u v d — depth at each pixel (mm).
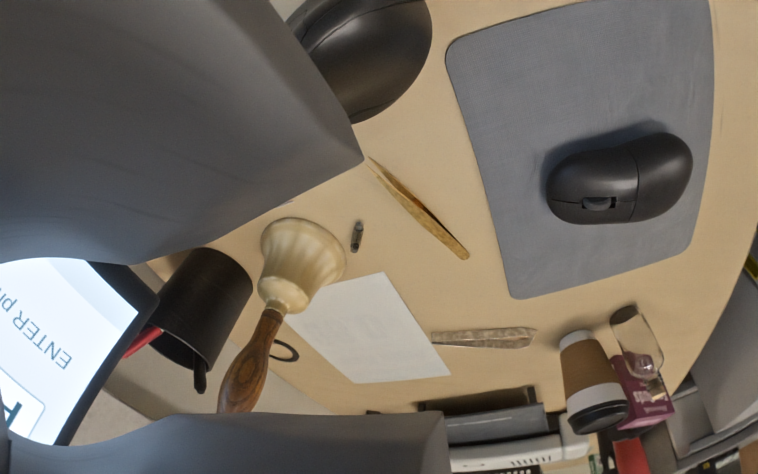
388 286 269
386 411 486
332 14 96
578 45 130
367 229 234
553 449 379
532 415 360
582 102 148
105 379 120
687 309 243
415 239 234
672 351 297
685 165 124
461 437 449
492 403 419
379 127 183
